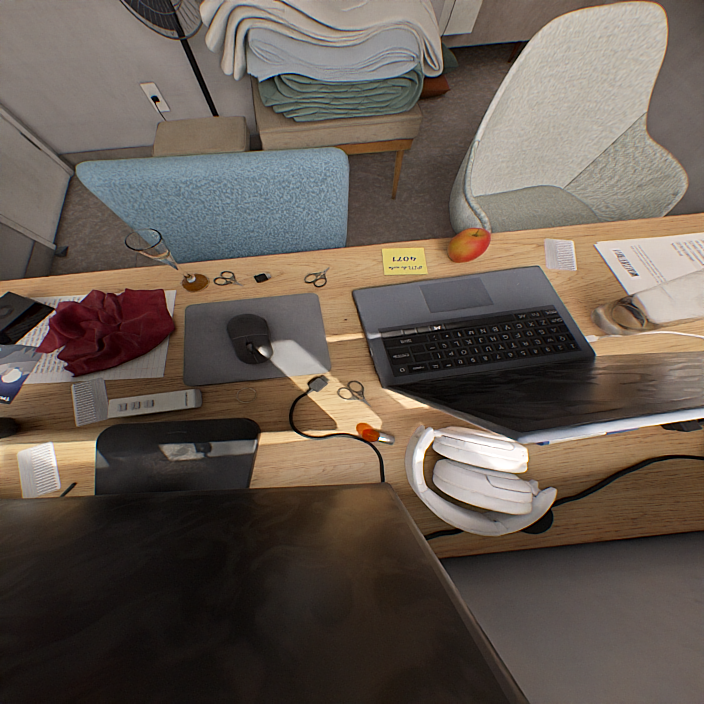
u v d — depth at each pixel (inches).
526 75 20.87
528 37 67.60
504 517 9.58
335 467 11.90
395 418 12.58
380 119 39.65
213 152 41.21
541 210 28.97
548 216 28.65
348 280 15.38
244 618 3.15
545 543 10.69
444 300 14.01
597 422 3.66
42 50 42.96
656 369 6.86
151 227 15.49
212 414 12.88
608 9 18.34
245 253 18.32
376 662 2.55
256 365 13.54
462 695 2.24
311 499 6.90
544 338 13.04
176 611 3.31
